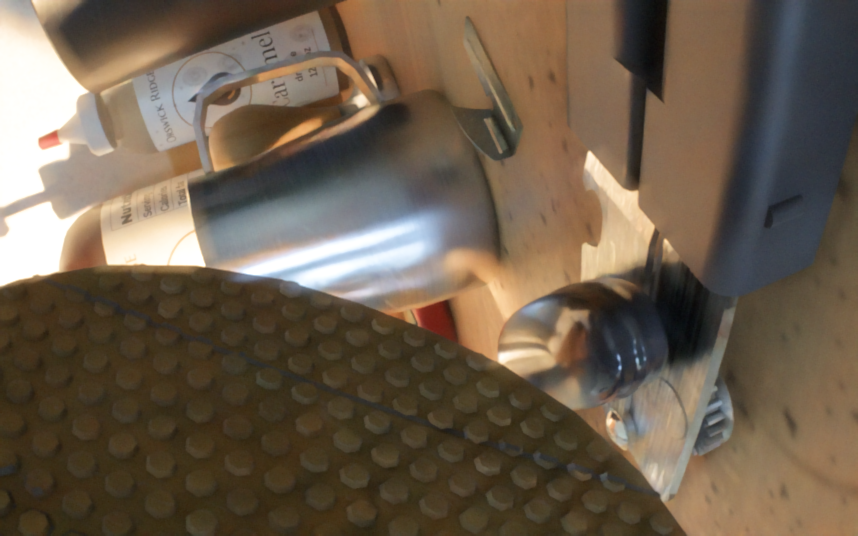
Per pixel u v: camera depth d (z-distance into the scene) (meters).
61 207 0.528
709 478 0.142
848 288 0.084
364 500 0.069
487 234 0.238
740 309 0.113
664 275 0.109
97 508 0.059
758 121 0.069
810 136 0.071
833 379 0.092
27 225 0.525
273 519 0.063
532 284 0.225
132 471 0.063
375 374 0.085
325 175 0.231
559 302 0.114
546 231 0.196
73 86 0.486
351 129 0.240
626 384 0.105
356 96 0.336
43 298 0.077
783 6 0.059
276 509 0.064
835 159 0.075
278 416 0.074
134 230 0.424
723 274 0.085
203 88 0.404
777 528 0.118
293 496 0.067
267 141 0.319
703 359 0.104
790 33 0.061
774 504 0.117
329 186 0.230
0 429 0.061
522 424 0.085
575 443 0.084
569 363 0.109
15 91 0.473
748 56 0.065
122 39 0.245
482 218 0.235
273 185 0.232
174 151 0.536
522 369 0.135
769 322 0.105
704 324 0.101
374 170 0.230
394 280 0.238
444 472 0.075
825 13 0.060
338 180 0.230
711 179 0.079
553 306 0.115
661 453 0.131
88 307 0.079
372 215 0.229
